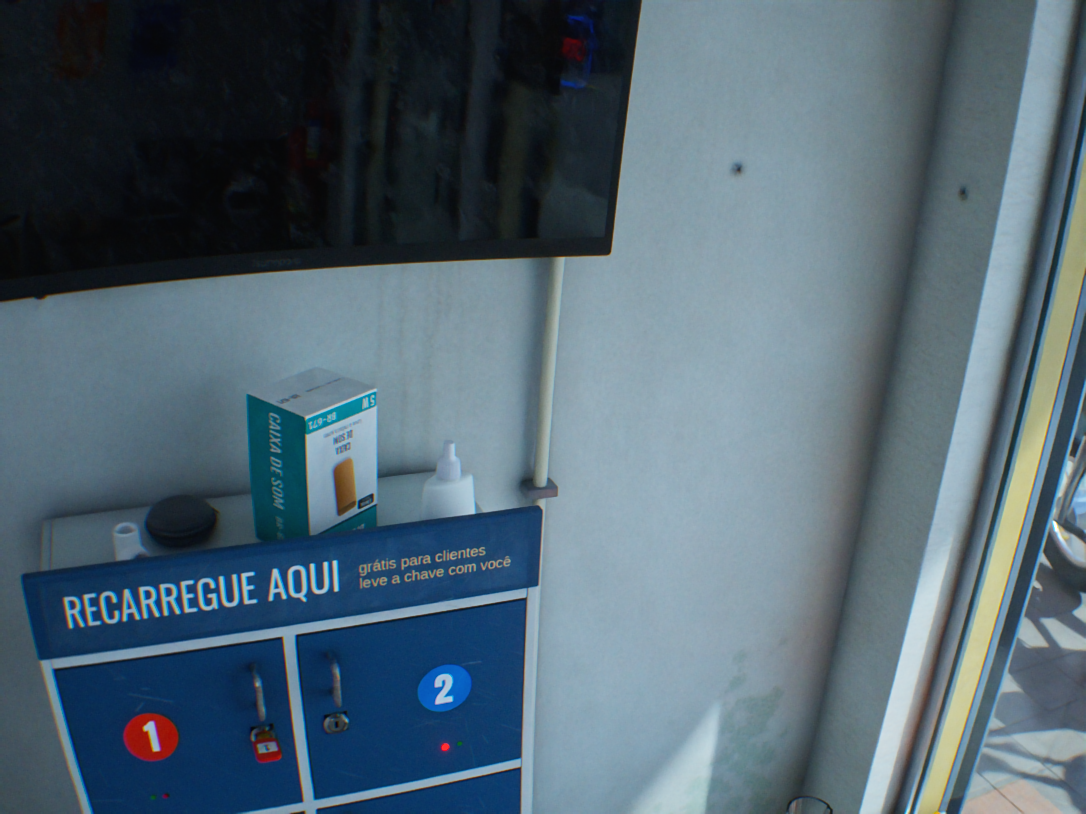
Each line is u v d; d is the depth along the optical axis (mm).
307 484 975
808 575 1666
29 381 936
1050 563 3925
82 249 849
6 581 995
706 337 1384
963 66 1366
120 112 817
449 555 981
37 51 741
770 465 1532
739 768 1777
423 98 980
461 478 1038
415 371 1190
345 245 1002
